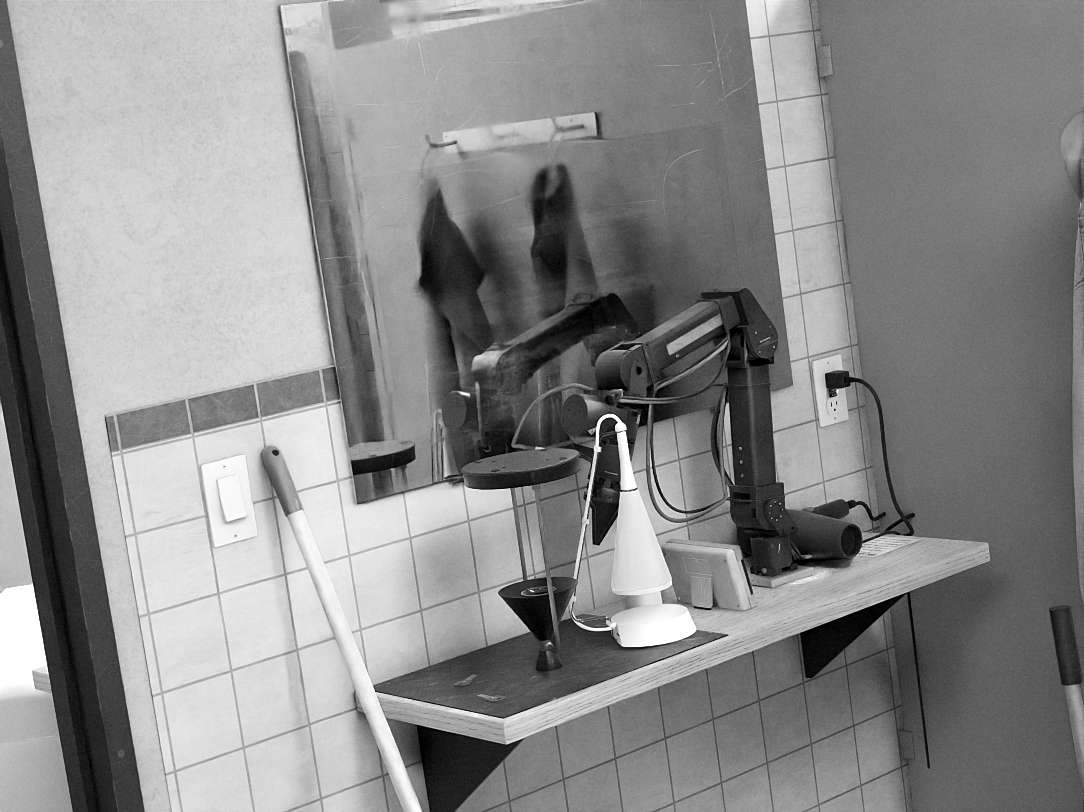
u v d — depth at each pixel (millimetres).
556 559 3247
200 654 2852
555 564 3246
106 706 2756
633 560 3029
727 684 3485
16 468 2770
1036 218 3316
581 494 3277
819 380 3604
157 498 2806
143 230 2788
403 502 3061
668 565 3243
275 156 2916
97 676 2747
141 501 2791
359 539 3013
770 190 3530
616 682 2873
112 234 2759
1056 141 3260
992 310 3416
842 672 3662
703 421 3440
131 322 2779
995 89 3328
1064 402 3343
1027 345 3377
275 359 2921
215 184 2856
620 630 3039
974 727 3618
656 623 3020
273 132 2913
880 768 3729
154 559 2805
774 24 3529
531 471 2864
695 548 3187
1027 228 3333
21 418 2737
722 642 3000
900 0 3437
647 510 3365
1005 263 3378
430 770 3077
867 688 3703
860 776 3696
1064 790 3495
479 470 2907
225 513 2858
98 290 2748
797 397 3579
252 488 2899
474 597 3147
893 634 3720
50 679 2848
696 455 3432
